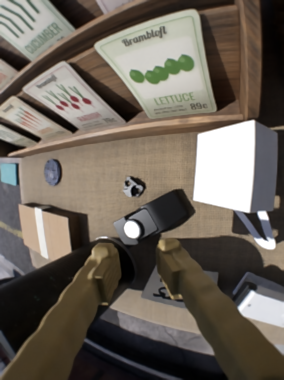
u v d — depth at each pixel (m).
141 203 0.246
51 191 0.335
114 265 0.123
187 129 0.190
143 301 0.262
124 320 1.295
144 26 0.093
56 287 0.149
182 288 0.098
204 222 0.210
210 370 0.978
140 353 1.274
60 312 0.067
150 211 0.216
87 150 0.281
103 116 0.211
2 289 0.121
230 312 0.063
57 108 0.196
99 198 0.278
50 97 0.174
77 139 0.227
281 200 0.169
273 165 0.126
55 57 0.135
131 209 0.254
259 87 0.102
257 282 0.182
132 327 1.267
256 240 0.179
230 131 0.136
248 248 0.188
